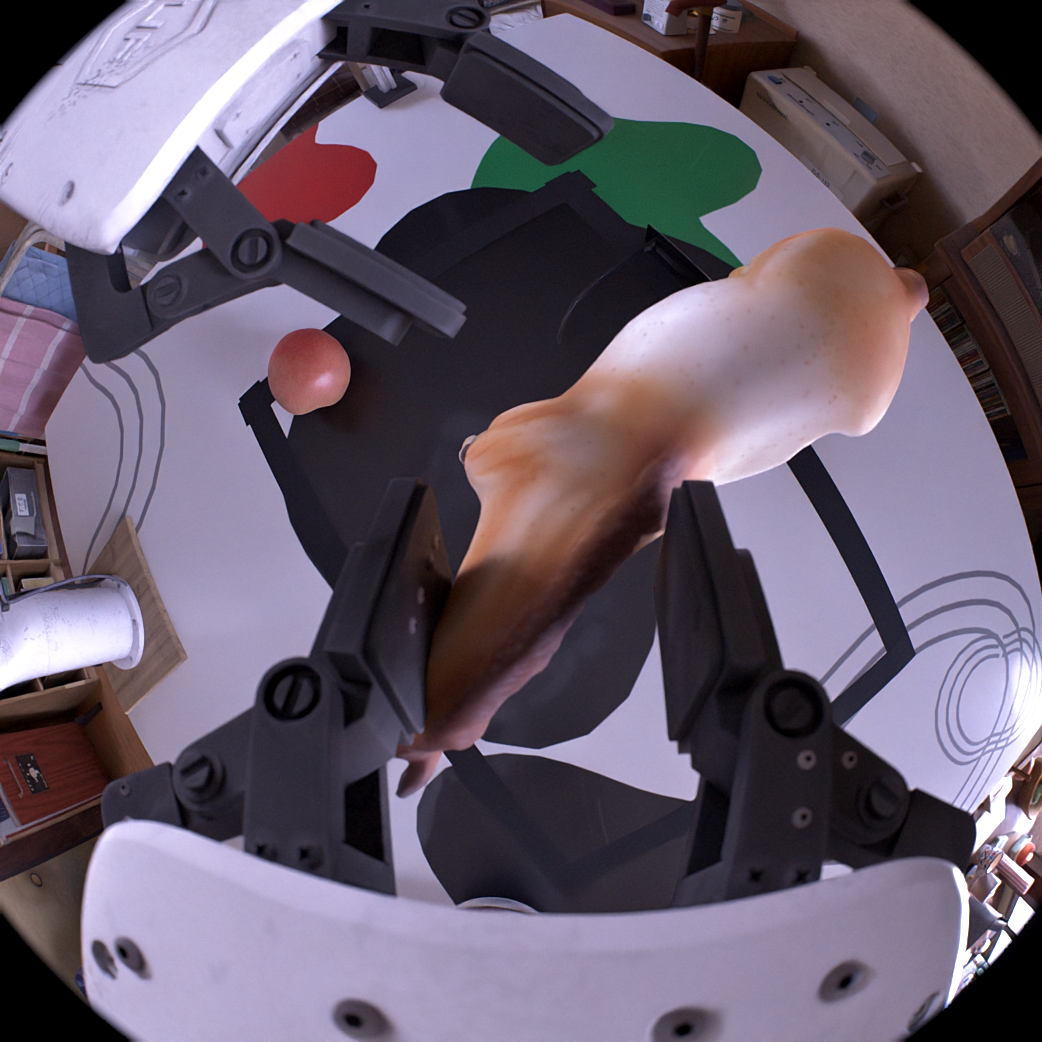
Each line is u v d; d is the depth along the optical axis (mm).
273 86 64
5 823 547
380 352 434
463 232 427
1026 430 380
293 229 78
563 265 413
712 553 70
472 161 429
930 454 357
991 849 518
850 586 369
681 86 398
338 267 78
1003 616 331
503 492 108
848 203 583
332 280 85
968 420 347
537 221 417
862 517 369
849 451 372
